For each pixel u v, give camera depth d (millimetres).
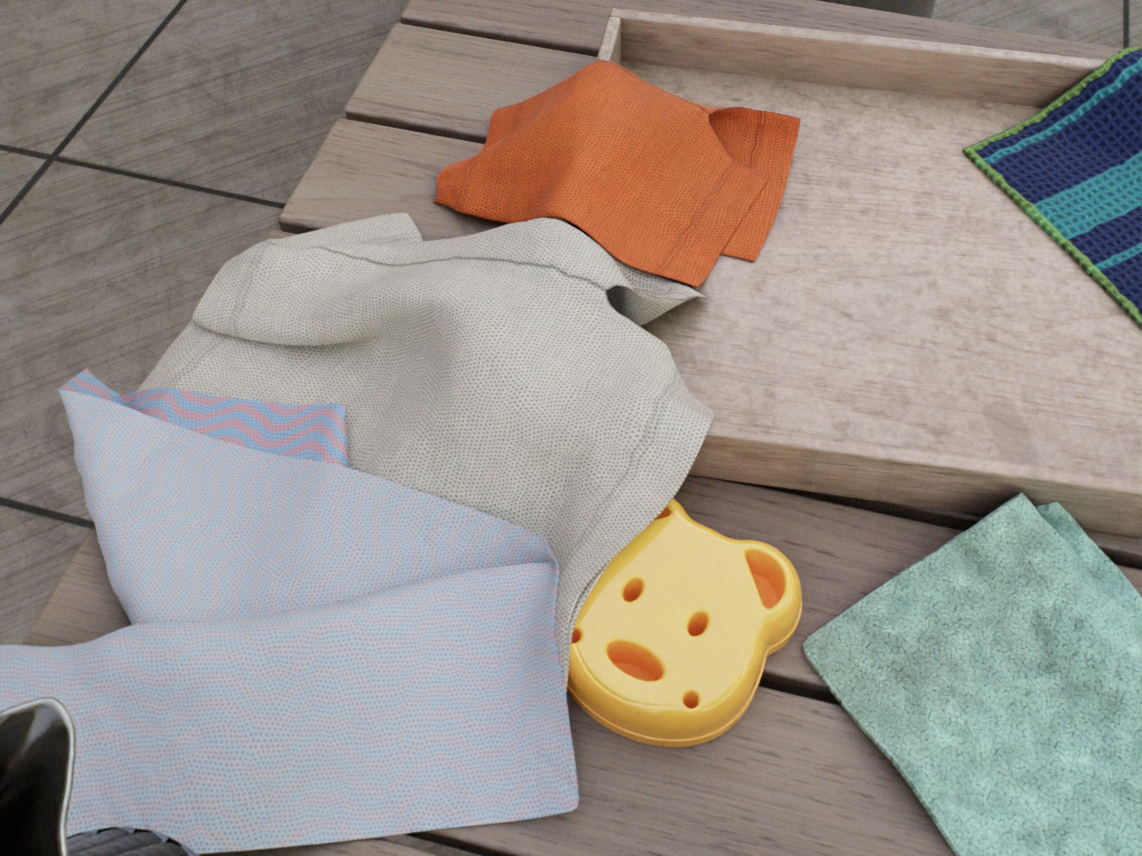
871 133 657
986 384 549
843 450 487
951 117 666
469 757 442
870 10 737
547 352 507
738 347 561
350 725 437
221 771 417
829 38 657
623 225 587
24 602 1248
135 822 412
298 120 1728
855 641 471
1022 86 662
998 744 445
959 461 484
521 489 499
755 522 508
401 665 451
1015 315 576
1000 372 554
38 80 1776
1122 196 624
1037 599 475
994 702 455
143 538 482
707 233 601
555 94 629
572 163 584
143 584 466
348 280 562
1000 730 448
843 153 646
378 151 650
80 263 1547
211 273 1540
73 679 436
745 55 675
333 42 1843
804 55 669
